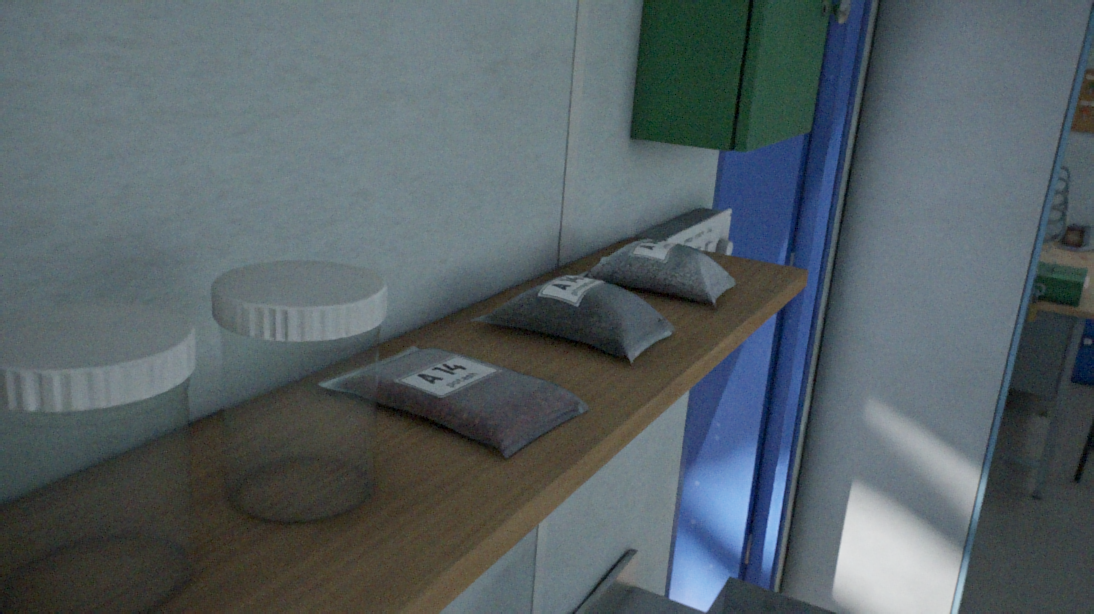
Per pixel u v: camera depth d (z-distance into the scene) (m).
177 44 0.525
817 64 1.251
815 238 2.339
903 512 2.513
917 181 2.306
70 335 0.388
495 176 0.854
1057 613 2.900
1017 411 4.443
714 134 1.058
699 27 1.038
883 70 2.284
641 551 1.479
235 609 0.413
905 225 2.342
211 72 0.549
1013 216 2.227
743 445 2.529
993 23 2.155
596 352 0.754
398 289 0.756
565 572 1.208
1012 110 2.177
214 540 0.462
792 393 2.461
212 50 0.546
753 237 2.388
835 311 2.472
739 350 2.476
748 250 2.403
